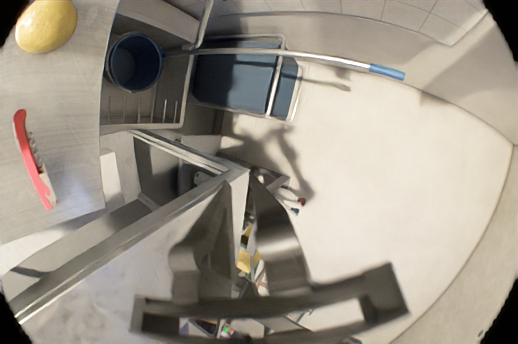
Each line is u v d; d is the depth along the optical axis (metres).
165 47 0.901
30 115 0.094
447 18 0.235
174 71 0.901
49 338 0.076
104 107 0.753
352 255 1.313
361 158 1.169
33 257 0.483
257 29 0.846
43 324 0.079
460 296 0.682
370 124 1.096
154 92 1.001
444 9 0.212
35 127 0.104
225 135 1.658
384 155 1.089
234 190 0.506
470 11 0.127
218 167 0.569
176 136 1.334
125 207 1.087
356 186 1.219
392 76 0.404
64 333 0.112
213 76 1.015
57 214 0.146
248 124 1.527
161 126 0.847
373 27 0.516
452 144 0.829
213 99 1.048
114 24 0.523
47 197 0.125
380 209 1.159
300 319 1.630
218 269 0.118
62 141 0.139
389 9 0.365
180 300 0.077
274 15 0.663
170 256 0.089
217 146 1.605
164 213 0.327
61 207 0.151
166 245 0.314
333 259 1.397
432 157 0.922
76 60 0.122
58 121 0.128
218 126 1.671
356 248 1.289
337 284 0.063
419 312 1.045
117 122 0.667
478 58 0.271
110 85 0.738
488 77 0.299
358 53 0.797
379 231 1.183
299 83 1.222
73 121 0.145
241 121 1.553
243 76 0.930
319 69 1.175
